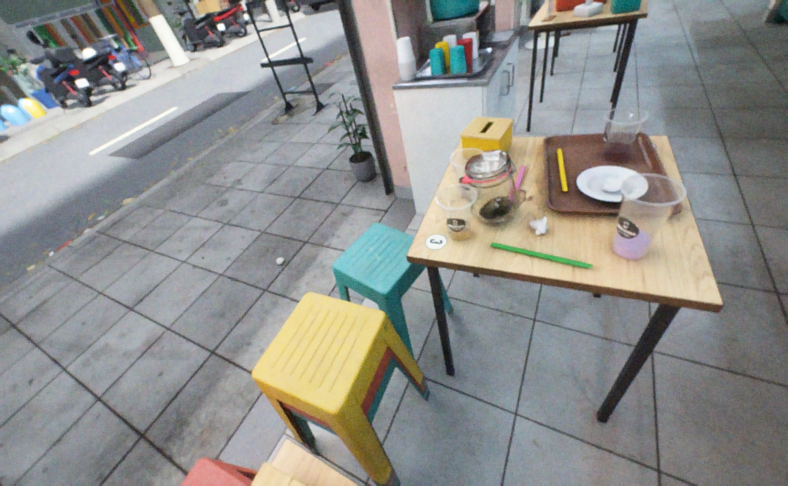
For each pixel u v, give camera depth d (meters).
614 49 3.218
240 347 1.619
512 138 1.123
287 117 3.924
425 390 1.208
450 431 1.158
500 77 1.558
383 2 1.458
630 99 2.524
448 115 1.518
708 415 1.035
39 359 1.860
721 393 1.069
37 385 1.724
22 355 1.917
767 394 1.042
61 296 2.259
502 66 1.557
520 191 0.912
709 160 1.858
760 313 1.219
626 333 1.270
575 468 1.012
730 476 0.927
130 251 2.492
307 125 3.592
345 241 2.032
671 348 1.198
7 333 2.093
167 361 1.653
